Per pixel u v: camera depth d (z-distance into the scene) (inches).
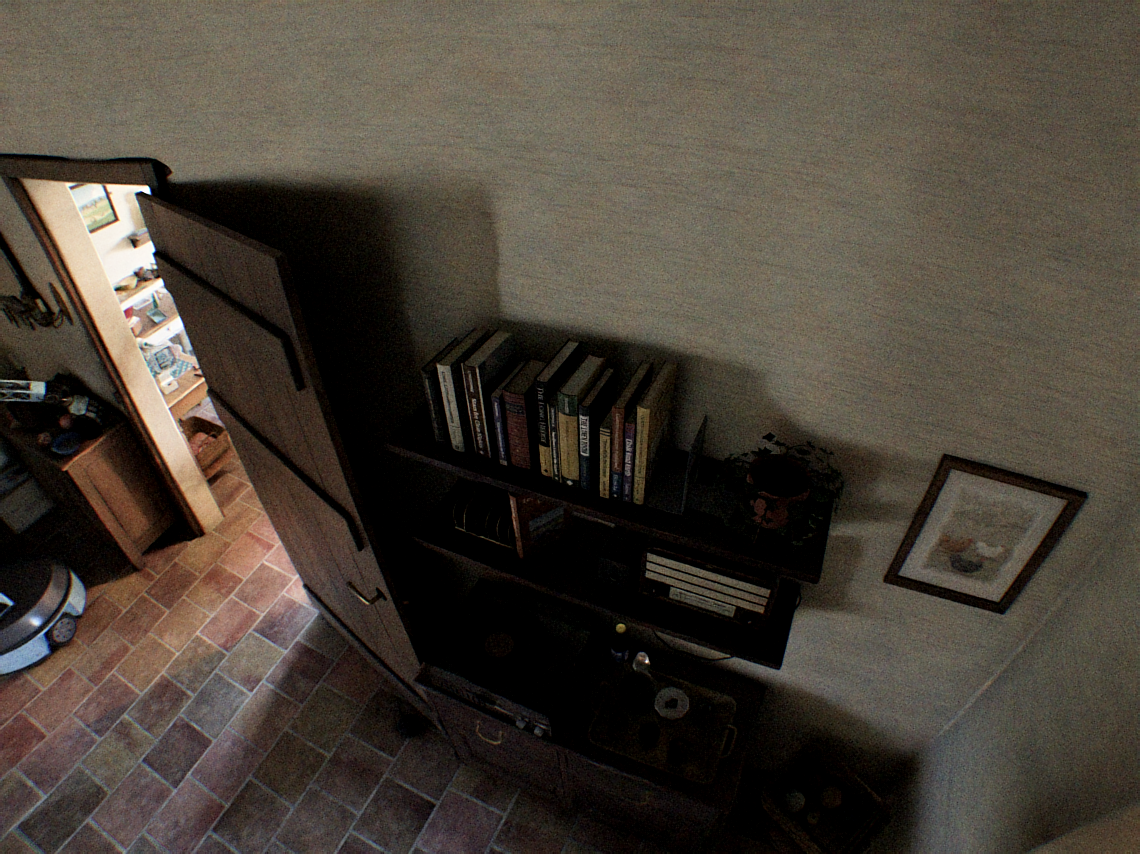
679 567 50.57
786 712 71.08
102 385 102.44
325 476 56.31
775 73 31.82
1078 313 32.04
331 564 76.31
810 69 30.89
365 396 65.99
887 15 27.43
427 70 39.86
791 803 65.50
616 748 62.34
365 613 78.55
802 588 56.56
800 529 44.96
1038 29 24.83
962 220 32.28
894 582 50.57
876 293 37.38
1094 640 37.83
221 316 51.79
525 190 43.15
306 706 94.31
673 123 36.10
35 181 73.23
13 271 88.60
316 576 89.39
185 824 76.78
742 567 48.65
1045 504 40.32
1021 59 25.91
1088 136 26.54
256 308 46.22
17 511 119.54
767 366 44.07
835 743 71.50
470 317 52.78
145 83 50.75
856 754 71.37
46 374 116.54
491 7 35.37
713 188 37.73
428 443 52.75
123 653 98.81
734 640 51.67
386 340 59.01
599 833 80.24
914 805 61.42
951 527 45.24
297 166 49.93
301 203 52.47
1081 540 40.76
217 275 49.40
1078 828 32.89
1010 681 49.44
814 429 45.60
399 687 89.81
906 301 36.80
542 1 34.04
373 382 63.89
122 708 90.31
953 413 39.85
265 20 41.63
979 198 31.08
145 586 111.35
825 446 46.09
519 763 75.28
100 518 103.47
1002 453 39.85
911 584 50.09
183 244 52.58
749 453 49.54
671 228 40.62
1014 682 48.56
